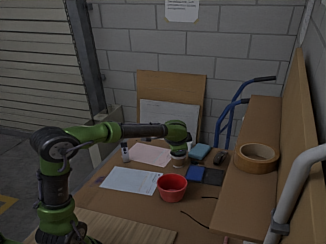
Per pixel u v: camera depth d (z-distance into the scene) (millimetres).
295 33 1670
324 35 727
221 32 1799
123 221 947
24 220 1957
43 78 2404
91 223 941
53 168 559
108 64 2218
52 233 625
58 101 2507
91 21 2027
